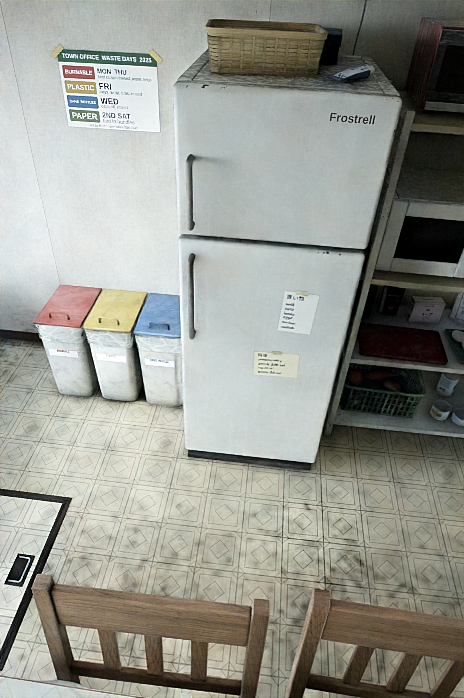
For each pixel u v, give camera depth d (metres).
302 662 0.879
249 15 1.549
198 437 1.921
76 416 2.182
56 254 2.215
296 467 1.992
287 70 1.210
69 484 1.906
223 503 1.868
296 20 1.544
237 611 0.780
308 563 1.695
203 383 1.725
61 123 1.834
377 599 1.606
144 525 1.783
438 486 1.964
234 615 0.778
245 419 1.823
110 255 2.188
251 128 1.157
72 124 1.831
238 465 2.009
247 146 1.185
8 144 1.908
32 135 1.876
